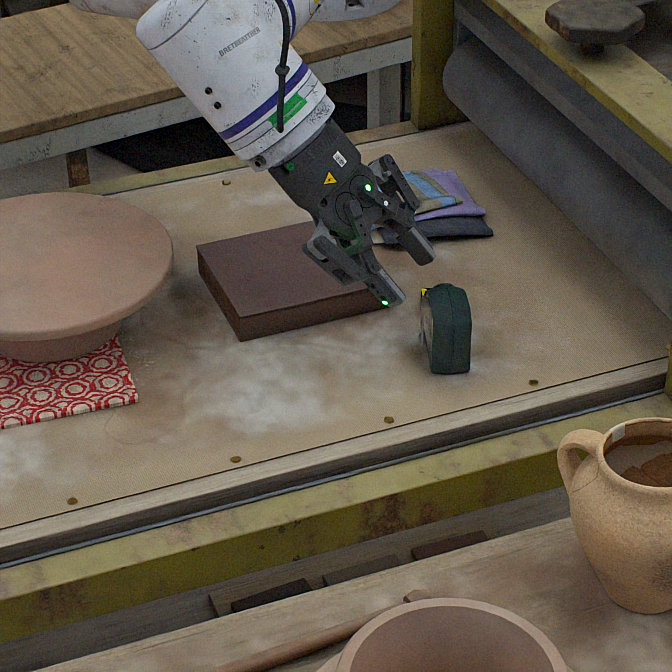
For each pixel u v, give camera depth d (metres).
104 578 1.305
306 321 1.551
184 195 1.769
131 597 1.328
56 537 1.329
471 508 1.423
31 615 1.297
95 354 1.517
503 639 1.186
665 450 1.309
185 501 1.360
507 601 1.308
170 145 3.559
